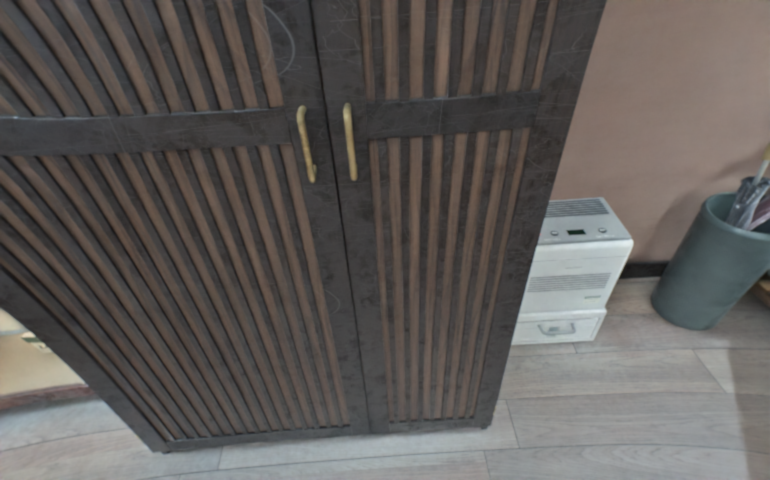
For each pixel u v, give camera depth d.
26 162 0.658
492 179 0.716
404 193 0.719
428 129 0.641
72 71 0.574
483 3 0.534
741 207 1.277
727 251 1.363
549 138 0.662
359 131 0.637
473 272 0.857
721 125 1.355
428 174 0.696
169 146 0.640
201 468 1.322
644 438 1.336
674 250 1.708
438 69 0.591
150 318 0.906
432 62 0.578
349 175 0.687
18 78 0.582
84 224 0.730
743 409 1.405
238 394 1.118
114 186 0.691
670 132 1.359
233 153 0.654
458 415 1.269
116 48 0.556
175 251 0.788
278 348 0.995
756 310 1.668
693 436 1.343
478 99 0.614
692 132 1.364
